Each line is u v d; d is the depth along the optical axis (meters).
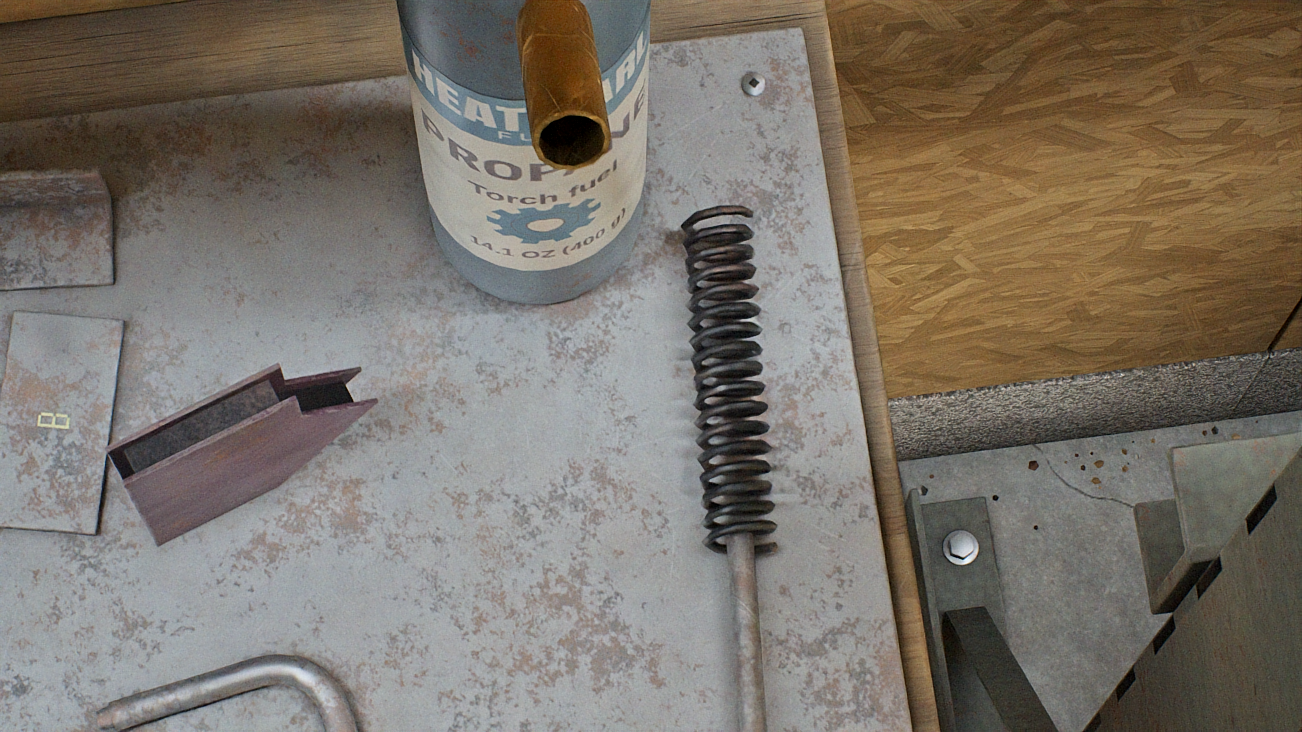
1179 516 1.204
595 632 1.138
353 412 1.114
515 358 1.164
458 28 0.945
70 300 1.169
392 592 1.141
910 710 1.137
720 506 1.128
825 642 1.137
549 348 1.165
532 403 1.160
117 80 1.198
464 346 1.165
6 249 1.171
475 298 1.170
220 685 1.122
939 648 2.007
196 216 1.178
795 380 1.163
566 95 0.728
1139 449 2.092
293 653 1.135
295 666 1.124
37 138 1.186
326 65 1.200
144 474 1.065
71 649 1.135
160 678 1.133
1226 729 1.193
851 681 1.134
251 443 1.090
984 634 1.999
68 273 1.169
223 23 1.204
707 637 1.138
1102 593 2.067
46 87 1.197
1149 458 2.091
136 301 1.169
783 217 1.179
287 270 1.173
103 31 1.203
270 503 1.150
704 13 1.207
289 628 1.138
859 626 1.139
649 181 1.183
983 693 2.044
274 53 1.201
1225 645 1.177
